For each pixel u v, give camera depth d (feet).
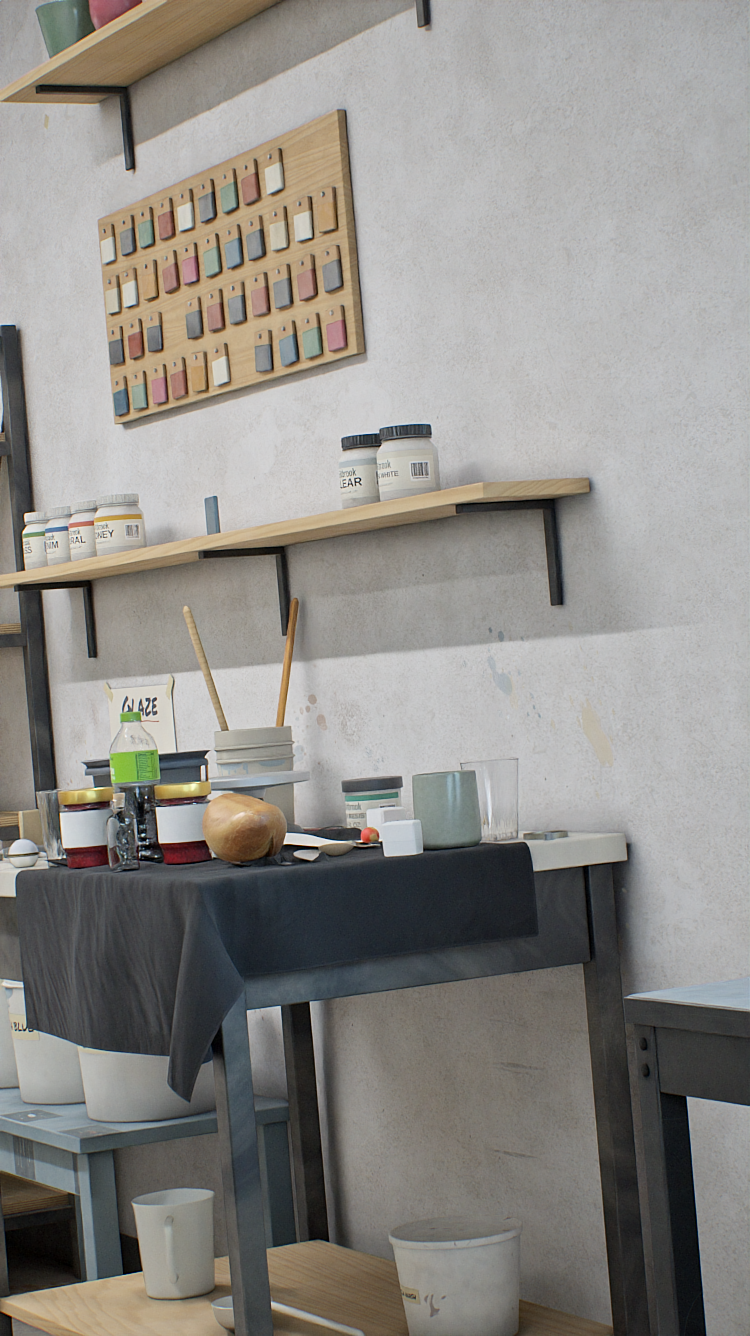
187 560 15.632
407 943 11.661
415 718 13.814
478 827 12.040
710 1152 11.865
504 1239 12.224
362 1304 13.194
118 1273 14.665
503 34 12.658
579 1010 12.689
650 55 11.673
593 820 12.474
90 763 13.496
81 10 15.856
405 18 13.410
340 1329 12.252
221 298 15.222
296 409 14.684
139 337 16.161
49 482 17.698
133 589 16.680
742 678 11.424
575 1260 12.872
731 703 11.503
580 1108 12.741
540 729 12.807
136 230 16.147
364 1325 12.766
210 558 14.718
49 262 17.443
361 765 14.339
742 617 11.394
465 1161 13.695
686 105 11.478
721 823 11.625
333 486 14.387
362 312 13.988
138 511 15.981
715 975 11.740
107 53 15.324
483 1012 13.440
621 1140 12.172
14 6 17.642
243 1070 11.373
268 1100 15.304
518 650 12.925
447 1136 13.834
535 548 12.734
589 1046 12.637
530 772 12.910
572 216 12.273
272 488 14.992
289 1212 15.125
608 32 11.929
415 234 13.475
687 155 11.496
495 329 12.899
